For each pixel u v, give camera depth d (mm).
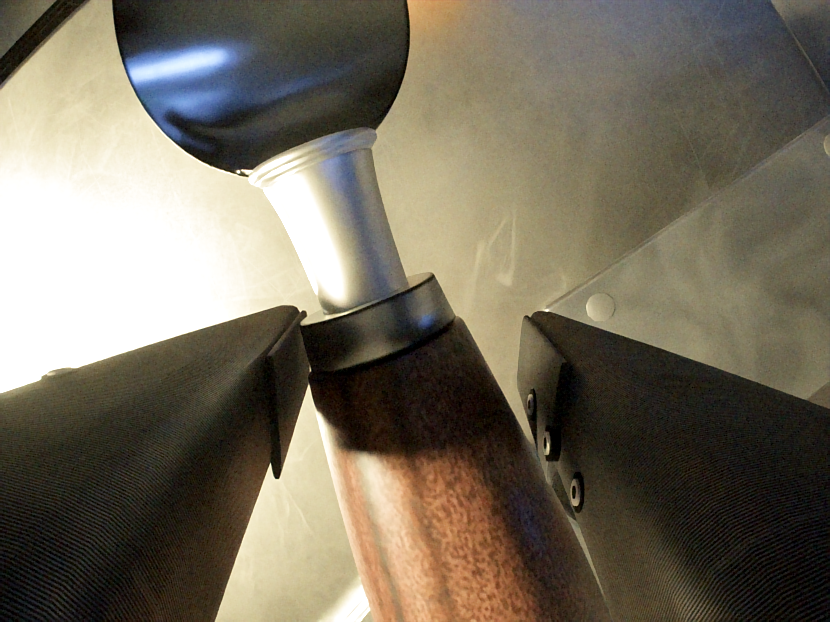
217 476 53
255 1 96
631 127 243
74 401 52
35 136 268
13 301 279
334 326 80
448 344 82
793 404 56
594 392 67
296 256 262
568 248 251
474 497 80
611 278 245
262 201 261
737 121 237
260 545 280
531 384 90
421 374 79
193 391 59
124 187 266
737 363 243
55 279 275
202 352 70
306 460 273
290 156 80
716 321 242
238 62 96
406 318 80
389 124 252
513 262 254
